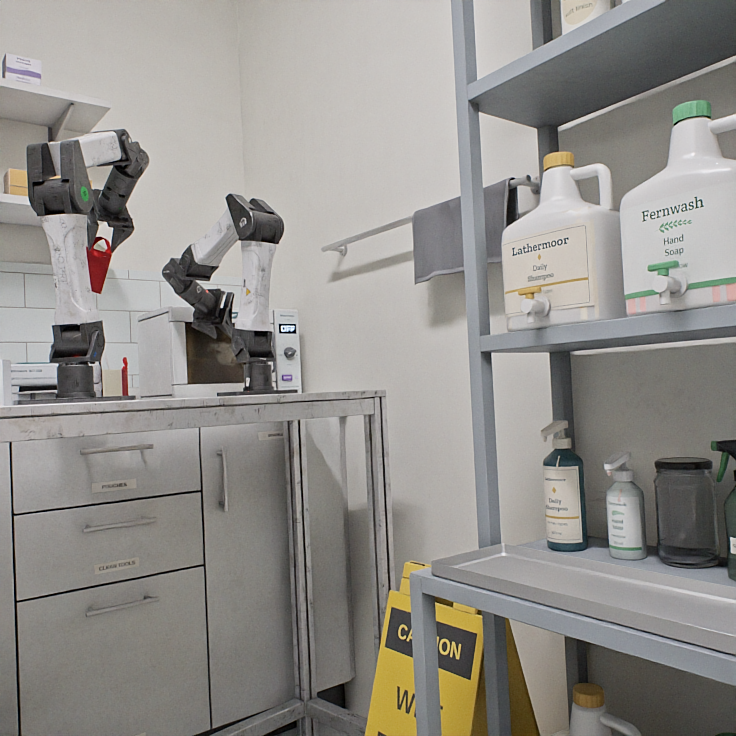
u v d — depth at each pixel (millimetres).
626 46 1055
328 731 1902
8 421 1043
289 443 1812
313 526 1905
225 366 2239
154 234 2268
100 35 2196
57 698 1499
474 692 1242
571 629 881
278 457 1851
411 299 1768
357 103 1933
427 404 1728
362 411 1558
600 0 1134
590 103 1265
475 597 1014
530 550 1157
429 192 1707
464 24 1231
